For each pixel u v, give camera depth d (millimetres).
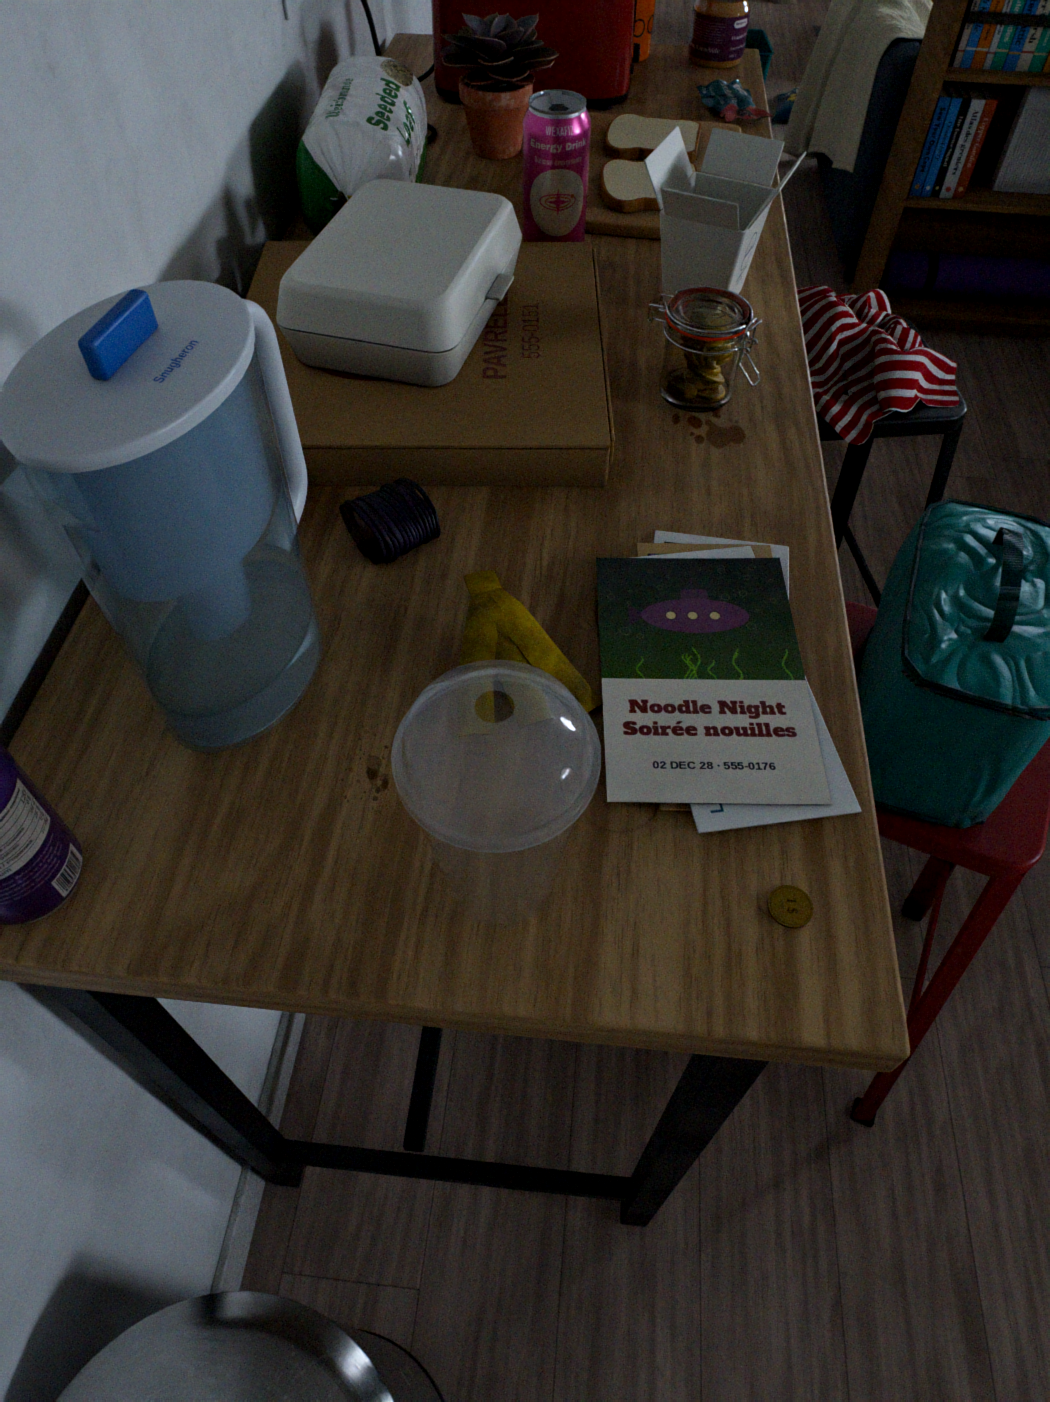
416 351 737
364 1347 763
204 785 584
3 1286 669
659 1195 1038
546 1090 1336
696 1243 1219
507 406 759
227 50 872
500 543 721
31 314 612
